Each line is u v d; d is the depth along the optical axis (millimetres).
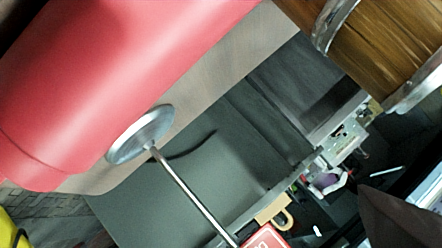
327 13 200
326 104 2584
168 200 924
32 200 2260
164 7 109
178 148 908
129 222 986
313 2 205
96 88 115
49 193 2384
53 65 111
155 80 123
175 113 343
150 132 303
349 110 2381
